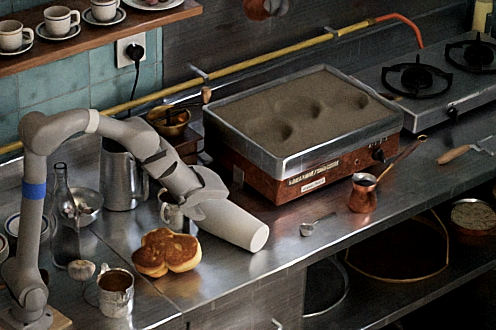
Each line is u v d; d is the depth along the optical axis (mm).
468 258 3534
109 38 2769
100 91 3125
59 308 2693
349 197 3048
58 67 3003
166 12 2863
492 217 3665
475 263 3516
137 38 3106
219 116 3113
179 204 2684
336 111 3149
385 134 3135
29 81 2967
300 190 3037
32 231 2497
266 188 3022
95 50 3052
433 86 3410
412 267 3485
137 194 3005
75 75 3049
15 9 2842
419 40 3648
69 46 2711
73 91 3070
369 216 3025
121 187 2963
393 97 3250
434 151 3281
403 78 3416
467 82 3437
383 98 3193
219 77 3364
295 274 2907
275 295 2896
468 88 3410
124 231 2935
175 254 2784
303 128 3079
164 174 2616
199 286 2777
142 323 2665
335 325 3272
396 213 3041
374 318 3301
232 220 2865
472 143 3322
